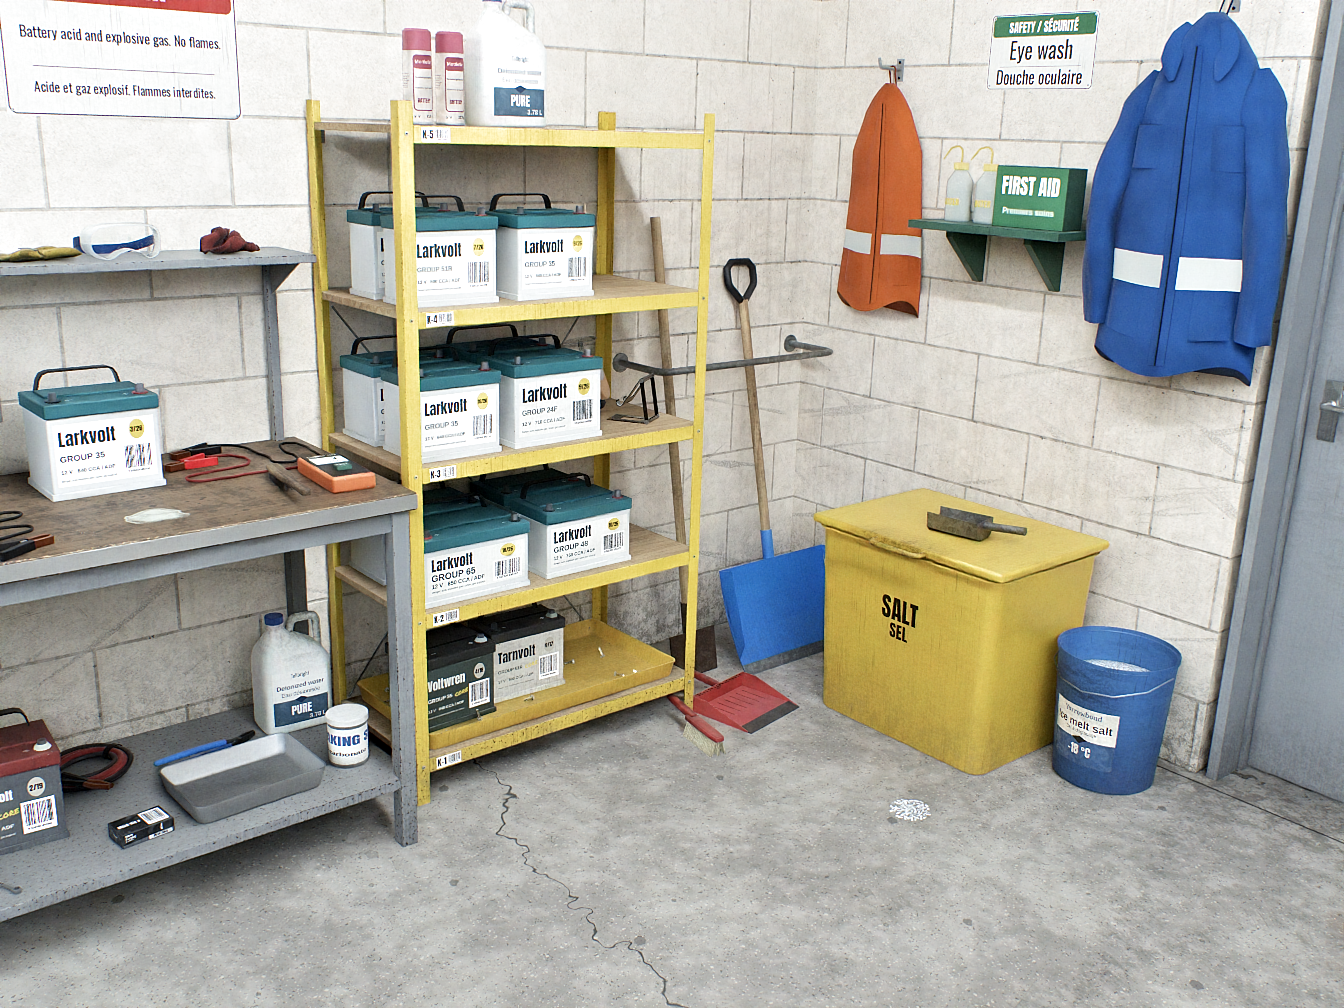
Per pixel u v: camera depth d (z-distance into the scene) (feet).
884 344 13.292
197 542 8.086
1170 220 10.195
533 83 9.669
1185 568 11.092
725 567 14.245
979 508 12.261
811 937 8.843
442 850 9.761
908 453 13.276
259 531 8.339
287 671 10.149
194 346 9.862
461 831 10.031
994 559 10.786
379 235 9.819
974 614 10.762
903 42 12.502
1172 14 10.409
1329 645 10.713
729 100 12.718
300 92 9.932
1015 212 11.279
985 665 10.806
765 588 13.488
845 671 12.099
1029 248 11.218
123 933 8.657
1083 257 10.954
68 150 8.972
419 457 9.618
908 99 12.564
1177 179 10.080
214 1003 8.002
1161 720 10.779
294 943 8.607
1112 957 8.728
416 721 10.165
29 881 8.217
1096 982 8.463
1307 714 10.950
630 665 12.228
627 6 11.685
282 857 9.603
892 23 12.567
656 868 9.611
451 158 10.899
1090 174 11.193
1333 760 10.841
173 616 10.258
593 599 13.019
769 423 14.161
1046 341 11.799
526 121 9.709
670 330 12.921
